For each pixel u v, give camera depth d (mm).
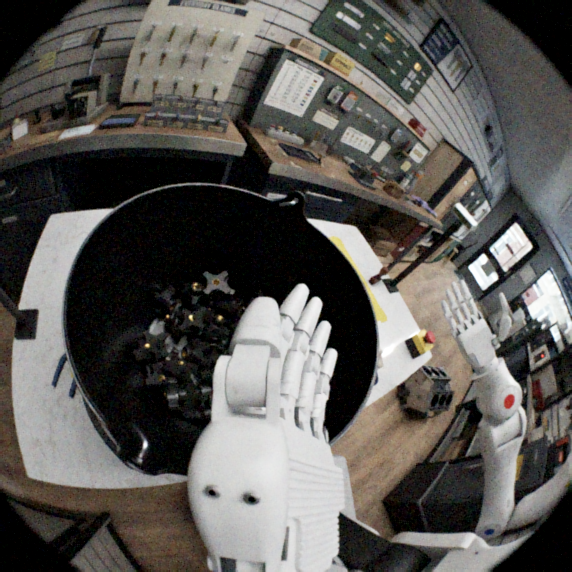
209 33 361
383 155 1208
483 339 294
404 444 1136
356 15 425
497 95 731
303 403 120
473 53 462
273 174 713
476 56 469
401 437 1164
